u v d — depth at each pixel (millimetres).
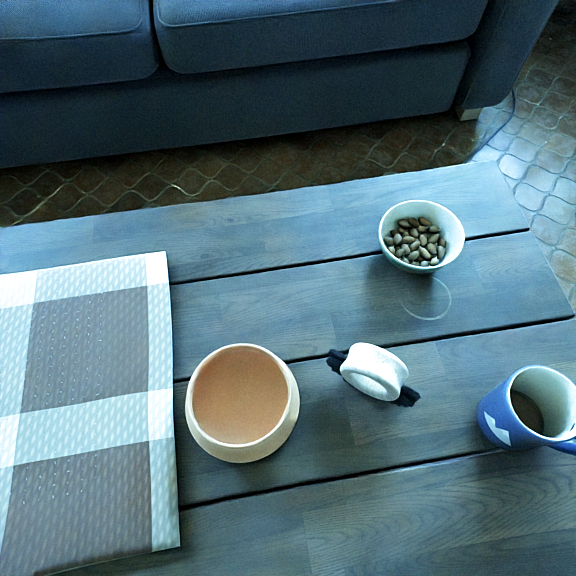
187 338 605
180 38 969
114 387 564
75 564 478
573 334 601
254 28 976
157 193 1263
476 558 485
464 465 527
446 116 1389
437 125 1371
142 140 1202
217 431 537
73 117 1109
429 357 588
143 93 1085
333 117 1239
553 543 491
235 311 623
